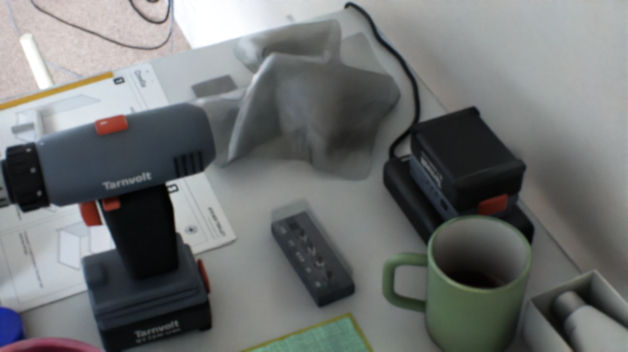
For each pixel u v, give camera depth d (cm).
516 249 78.7
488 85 100.5
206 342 81.9
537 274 86.7
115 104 105.0
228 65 110.0
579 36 82.5
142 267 77.5
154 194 72.8
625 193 82.9
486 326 76.6
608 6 77.5
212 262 88.4
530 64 91.4
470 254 82.1
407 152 98.8
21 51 234.1
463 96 106.7
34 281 86.9
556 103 89.1
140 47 234.5
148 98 105.6
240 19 188.5
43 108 104.7
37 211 93.3
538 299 79.2
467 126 86.4
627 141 80.5
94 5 248.1
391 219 92.0
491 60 98.3
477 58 101.0
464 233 80.3
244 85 107.3
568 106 87.3
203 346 81.6
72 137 68.7
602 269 90.0
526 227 86.2
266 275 87.2
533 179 97.3
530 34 89.8
